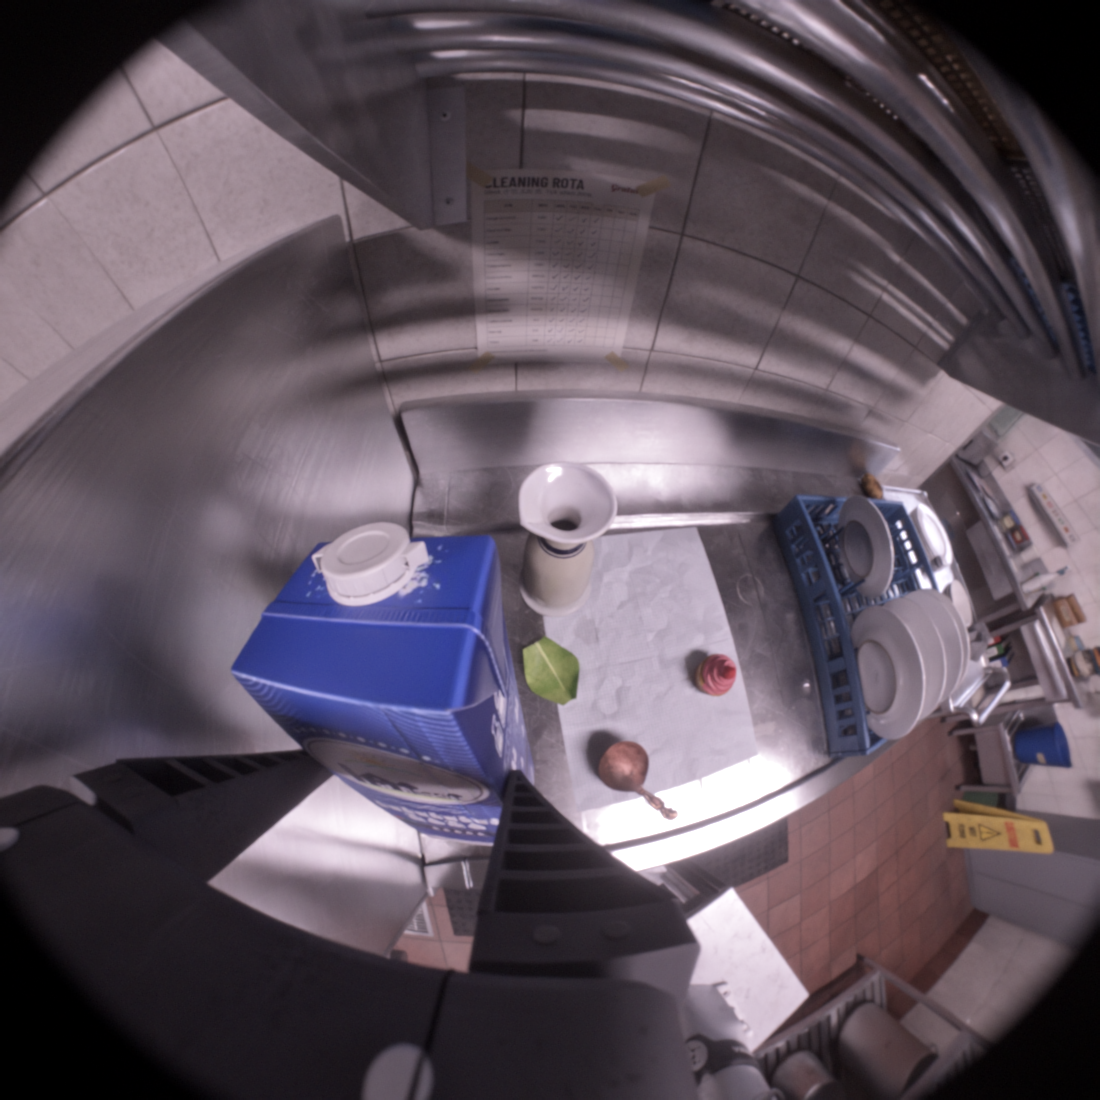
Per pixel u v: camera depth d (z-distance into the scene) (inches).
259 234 7.03
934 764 40.56
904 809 36.50
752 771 16.75
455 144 6.51
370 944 5.42
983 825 23.08
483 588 3.88
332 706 2.60
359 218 8.60
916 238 7.17
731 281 13.62
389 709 2.53
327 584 3.62
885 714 13.45
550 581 17.35
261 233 7.04
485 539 4.59
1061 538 23.16
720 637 20.86
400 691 2.65
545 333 16.95
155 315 2.45
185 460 4.00
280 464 7.93
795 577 22.87
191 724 3.49
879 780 41.29
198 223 5.02
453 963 25.57
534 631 20.40
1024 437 29.90
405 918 8.42
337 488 12.00
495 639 3.92
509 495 23.79
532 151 7.43
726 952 9.49
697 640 20.70
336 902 5.29
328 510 11.26
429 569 4.07
